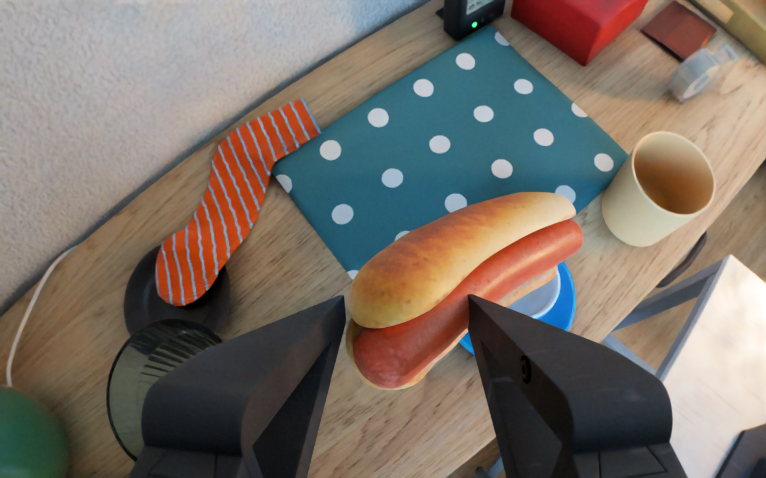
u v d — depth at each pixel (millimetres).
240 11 381
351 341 135
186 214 438
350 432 362
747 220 1221
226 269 400
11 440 279
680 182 375
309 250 417
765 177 1265
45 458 306
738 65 466
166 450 68
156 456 67
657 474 62
